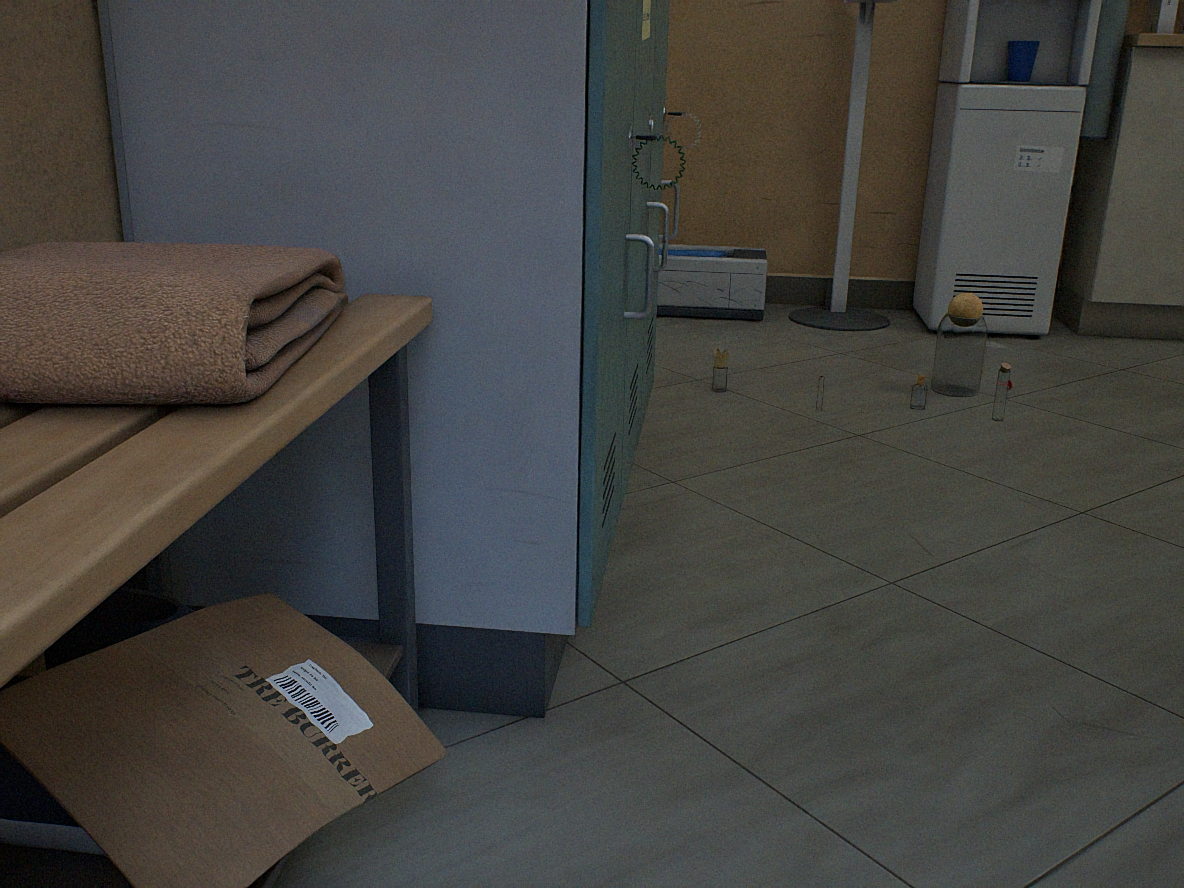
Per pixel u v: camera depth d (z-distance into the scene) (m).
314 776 0.784
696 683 1.246
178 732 0.763
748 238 3.201
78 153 0.988
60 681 0.772
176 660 0.830
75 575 0.457
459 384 1.065
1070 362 2.664
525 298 1.030
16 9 0.891
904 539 1.640
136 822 0.705
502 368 1.055
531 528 1.104
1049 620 1.408
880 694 1.233
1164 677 1.281
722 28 3.030
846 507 1.755
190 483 0.555
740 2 3.004
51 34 0.939
